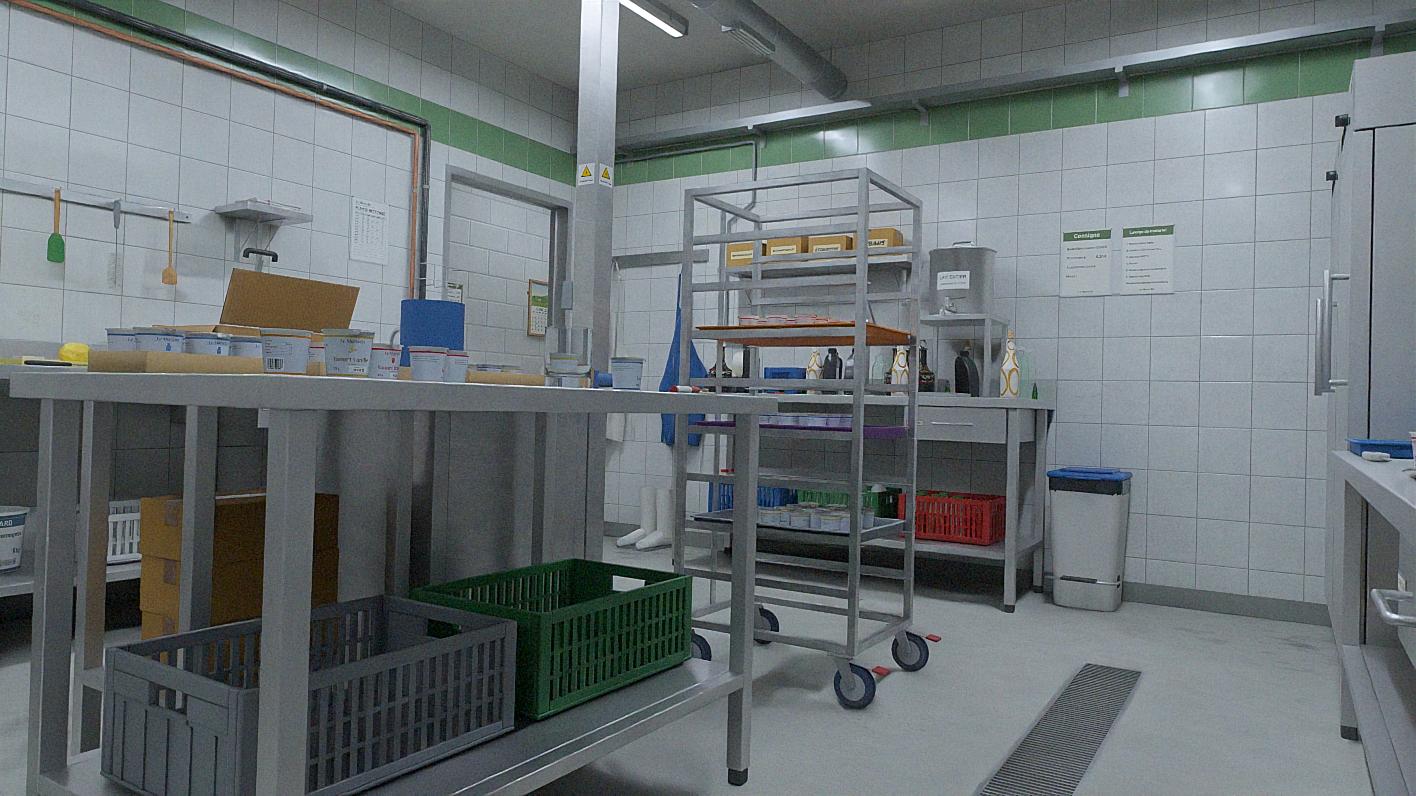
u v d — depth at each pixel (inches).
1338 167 128.21
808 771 82.88
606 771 81.63
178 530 73.15
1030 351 165.95
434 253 191.77
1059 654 125.63
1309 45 149.48
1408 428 96.77
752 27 161.94
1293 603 149.69
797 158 200.39
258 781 42.95
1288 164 152.06
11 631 122.54
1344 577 95.47
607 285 105.83
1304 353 150.17
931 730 94.39
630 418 222.65
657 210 220.04
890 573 116.82
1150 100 163.34
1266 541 152.28
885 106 185.38
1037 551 168.16
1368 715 72.45
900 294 117.10
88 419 75.50
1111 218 166.30
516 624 63.18
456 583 76.39
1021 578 172.55
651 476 218.88
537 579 85.10
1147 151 163.43
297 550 43.02
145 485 143.82
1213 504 156.50
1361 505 94.87
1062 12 171.78
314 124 167.71
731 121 202.72
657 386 218.66
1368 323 98.94
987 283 166.76
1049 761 87.20
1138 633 139.05
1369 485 53.09
